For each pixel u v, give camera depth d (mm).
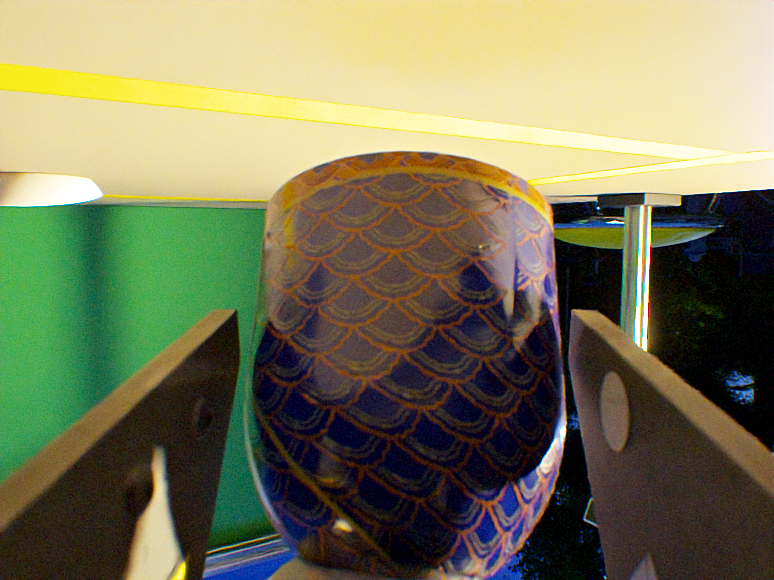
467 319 93
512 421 91
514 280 100
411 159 102
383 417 87
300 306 99
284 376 96
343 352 91
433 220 98
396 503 87
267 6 114
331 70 157
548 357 102
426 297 93
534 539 18049
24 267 760
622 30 127
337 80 167
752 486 52
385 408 87
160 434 75
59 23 123
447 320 92
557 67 155
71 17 119
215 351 96
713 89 178
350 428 88
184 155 319
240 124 232
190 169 384
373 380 89
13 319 759
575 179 449
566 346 13748
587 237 1083
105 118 220
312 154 316
